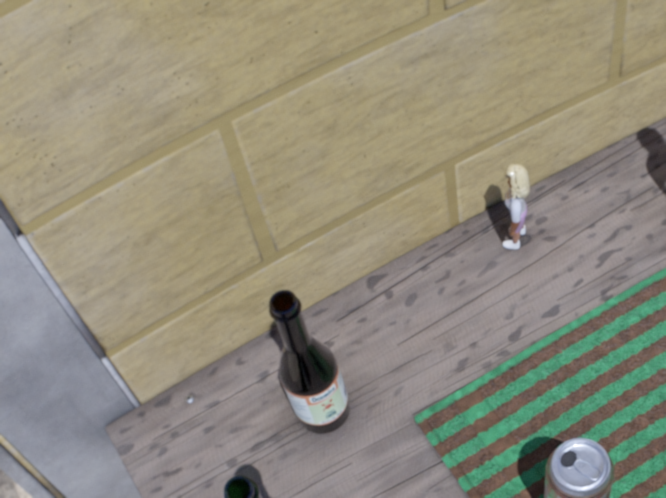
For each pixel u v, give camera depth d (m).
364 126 1.010
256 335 1.196
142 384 1.135
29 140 0.769
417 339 1.192
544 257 1.235
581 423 1.152
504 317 1.204
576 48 1.100
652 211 1.262
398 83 0.986
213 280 1.066
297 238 1.095
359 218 1.132
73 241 0.892
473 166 1.177
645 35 1.149
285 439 1.145
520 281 1.222
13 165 0.779
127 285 0.988
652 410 1.159
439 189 1.176
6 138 0.752
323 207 1.079
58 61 0.724
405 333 1.195
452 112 1.073
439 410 1.156
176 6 0.752
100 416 1.132
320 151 1.002
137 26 0.744
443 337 1.194
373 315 1.203
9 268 0.866
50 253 0.885
